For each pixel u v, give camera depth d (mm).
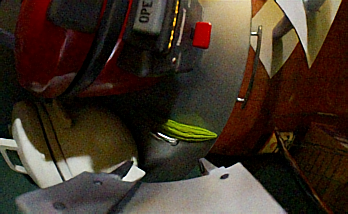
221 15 216
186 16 146
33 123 146
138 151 218
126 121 280
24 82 101
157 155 185
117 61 123
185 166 129
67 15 81
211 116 162
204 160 55
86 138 174
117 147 184
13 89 393
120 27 114
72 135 167
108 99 348
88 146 160
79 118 217
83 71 111
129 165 74
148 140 219
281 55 432
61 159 109
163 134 181
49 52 87
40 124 153
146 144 217
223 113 150
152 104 254
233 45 184
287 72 335
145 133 233
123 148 188
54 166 88
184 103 209
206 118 167
